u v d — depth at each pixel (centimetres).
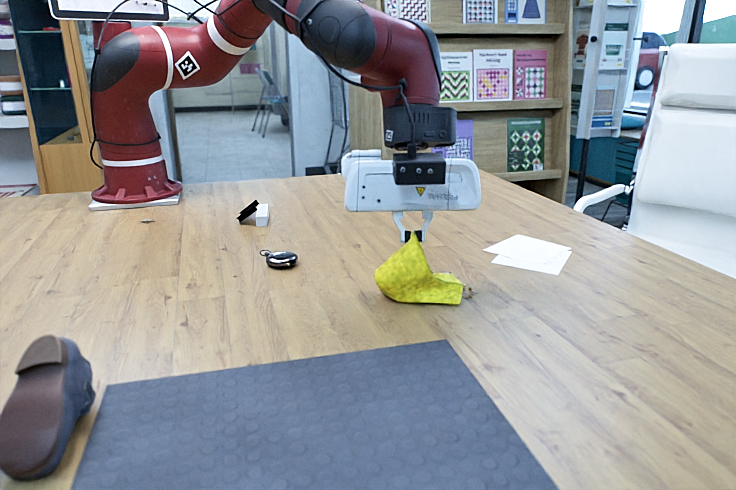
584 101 280.4
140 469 47.3
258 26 113.0
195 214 120.8
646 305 77.2
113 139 122.4
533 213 120.1
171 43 117.2
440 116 76.5
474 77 256.6
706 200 154.2
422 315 74.7
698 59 151.9
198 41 120.9
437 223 113.7
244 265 92.3
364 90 261.2
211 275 88.3
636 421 53.4
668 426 52.6
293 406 55.4
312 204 128.0
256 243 102.7
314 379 59.9
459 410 54.7
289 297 80.3
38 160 206.7
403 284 76.5
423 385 58.8
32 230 110.8
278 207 125.8
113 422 53.2
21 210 124.6
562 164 268.1
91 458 48.6
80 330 71.3
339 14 66.7
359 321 73.2
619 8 268.5
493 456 48.5
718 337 68.6
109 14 115.4
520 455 48.6
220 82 951.6
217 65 124.1
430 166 69.4
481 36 268.0
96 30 117.9
